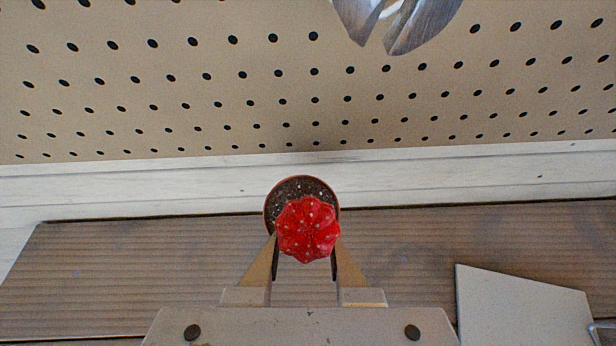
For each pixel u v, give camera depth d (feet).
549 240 1.245
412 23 0.366
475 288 1.111
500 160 1.122
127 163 1.033
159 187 1.188
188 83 0.643
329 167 1.124
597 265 1.175
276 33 0.553
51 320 1.114
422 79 0.655
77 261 1.253
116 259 1.253
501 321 1.041
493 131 0.815
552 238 1.250
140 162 1.031
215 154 0.861
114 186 1.174
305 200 0.517
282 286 1.164
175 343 0.337
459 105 0.727
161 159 1.023
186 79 0.634
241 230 1.318
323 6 0.514
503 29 0.562
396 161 1.109
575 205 1.342
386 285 1.154
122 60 0.590
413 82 0.662
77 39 0.550
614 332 1.034
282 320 0.368
